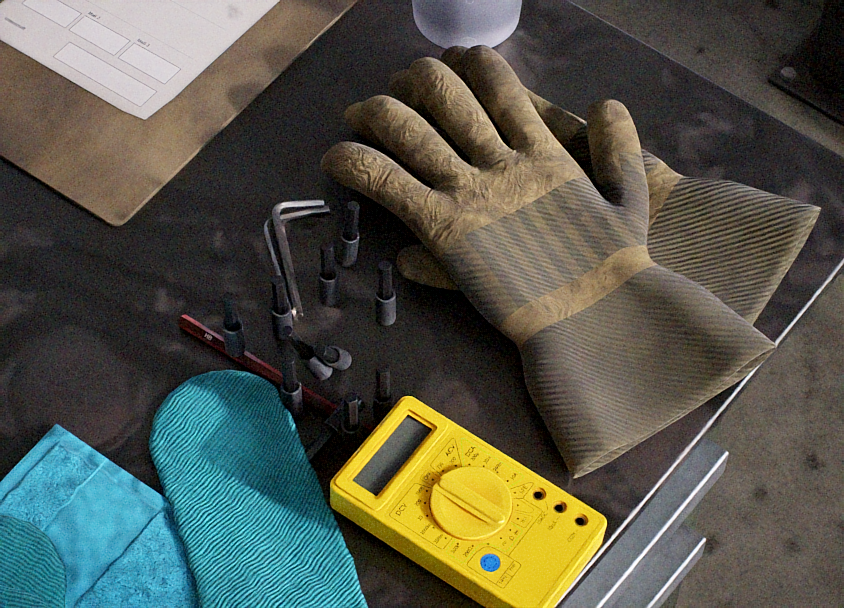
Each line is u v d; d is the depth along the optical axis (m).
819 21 2.325
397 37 1.189
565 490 0.995
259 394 1.020
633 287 1.049
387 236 1.094
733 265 1.078
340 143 1.094
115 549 0.966
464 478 0.966
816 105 2.231
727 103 1.159
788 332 1.061
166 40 1.181
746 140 1.142
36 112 1.145
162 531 0.973
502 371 1.040
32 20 1.191
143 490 0.987
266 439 1.004
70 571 0.958
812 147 1.139
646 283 1.049
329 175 1.106
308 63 1.175
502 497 0.961
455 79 1.114
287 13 1.196
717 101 1.160
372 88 1.163
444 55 1.158
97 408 1.022
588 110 1.114
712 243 1.084
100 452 1.005
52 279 1.073
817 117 2.229
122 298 1.066
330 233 1.095
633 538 1.140
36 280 1.073
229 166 1.124
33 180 1.117
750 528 1.897
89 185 1.111
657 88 1.166
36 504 0.981
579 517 0.961
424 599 0.956
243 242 1.090
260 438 1.006
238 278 1.075
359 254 1.086
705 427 1.020
